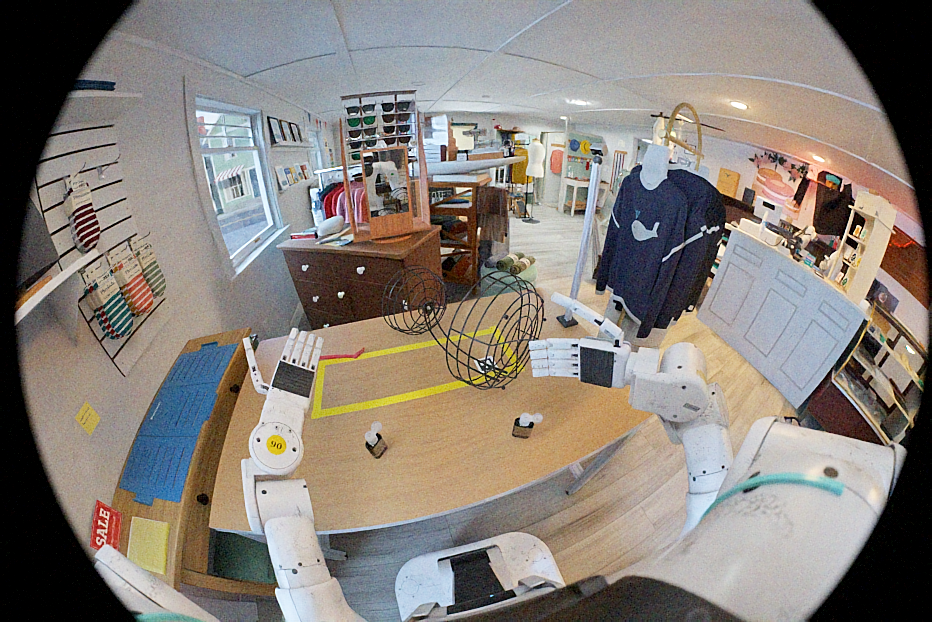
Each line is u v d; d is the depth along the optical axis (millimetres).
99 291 222
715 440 228
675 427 291
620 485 1010
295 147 2184
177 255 684
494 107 4027
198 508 296
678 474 979
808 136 649
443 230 2263
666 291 953
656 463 1068
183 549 175
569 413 582
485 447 518
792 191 1498
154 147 417
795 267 1039
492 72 1973
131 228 383
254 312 1396
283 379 367
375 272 1125
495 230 2145
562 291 2602
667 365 294
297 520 220
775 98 585
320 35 820
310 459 459
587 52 1208
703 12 334
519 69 1829
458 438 537
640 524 813
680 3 358
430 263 1324
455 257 2491
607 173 5038
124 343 357
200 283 858
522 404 613
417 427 558
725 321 1840
